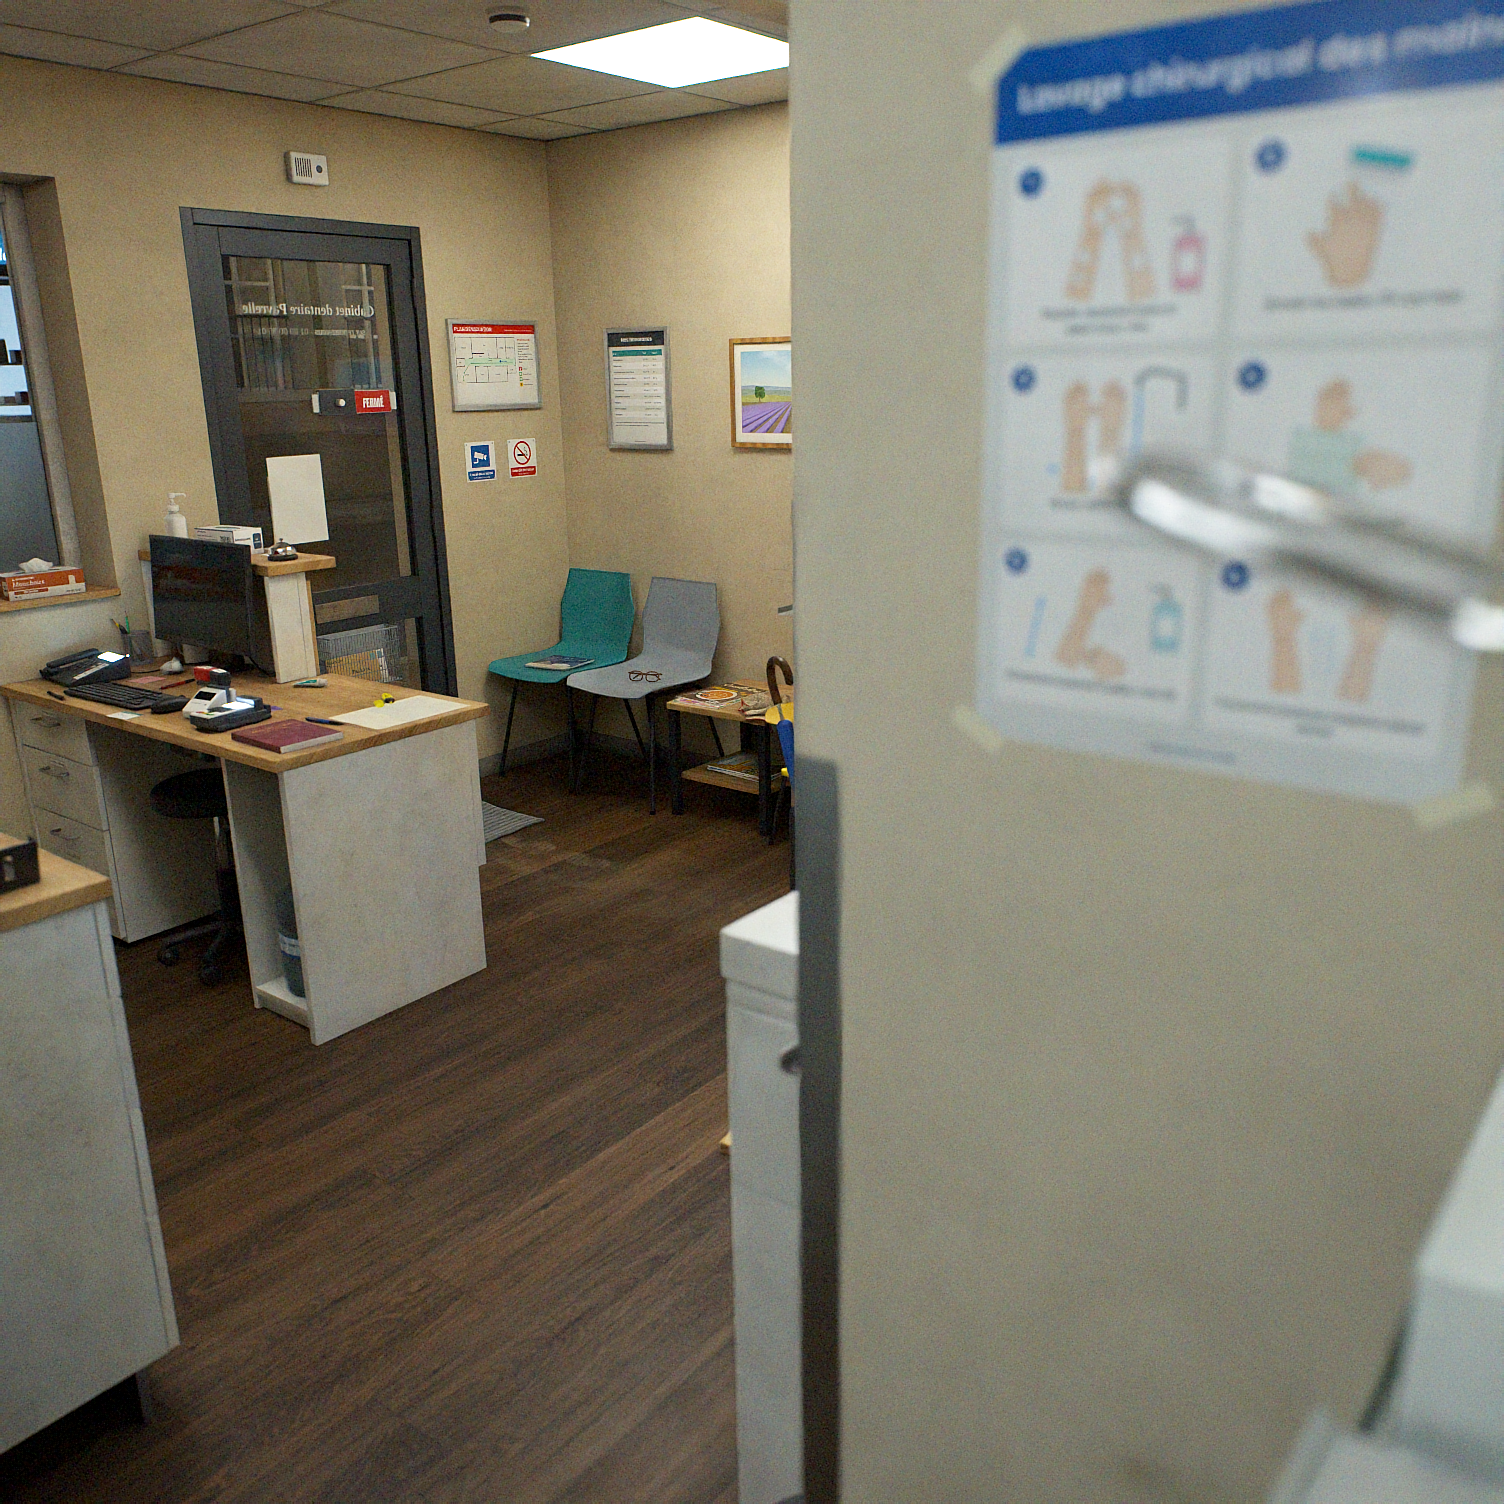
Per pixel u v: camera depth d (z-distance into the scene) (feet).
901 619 3.032
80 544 13.796
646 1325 7.528
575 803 16.692
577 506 18.142
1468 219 2.174
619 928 12.911
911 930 3.222
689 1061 10.397
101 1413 6.968
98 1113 6.411
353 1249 8.237
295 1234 8.393
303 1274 8.017
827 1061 3.486
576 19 11.159
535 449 17.660
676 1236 8.297
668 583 17.174
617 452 17.463
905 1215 3.451
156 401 13.535
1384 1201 2.655
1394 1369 1.936
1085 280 2.584
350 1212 8.603
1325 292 2.330
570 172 16.842
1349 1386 2.796
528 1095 9.955
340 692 12.160
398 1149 9.294
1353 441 2.358
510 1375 7.173
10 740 12.926
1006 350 2.718
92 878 6.251
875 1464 3.740
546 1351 7.344
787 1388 5.503
